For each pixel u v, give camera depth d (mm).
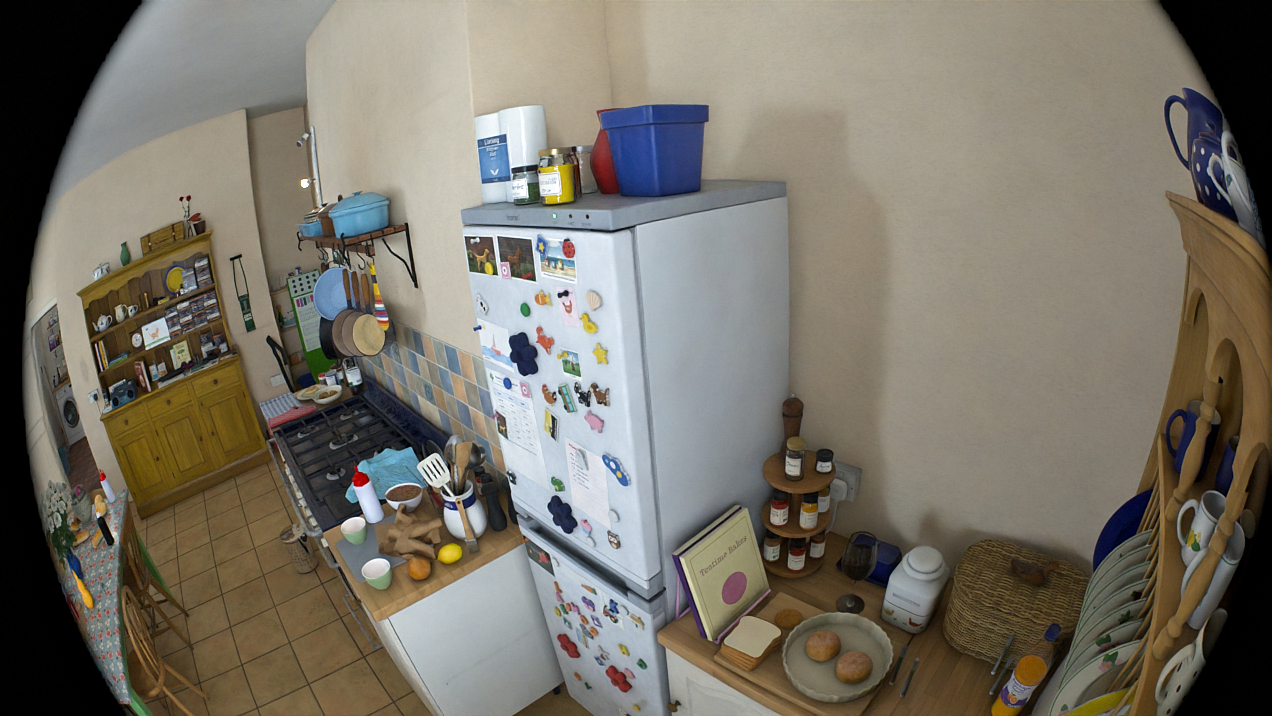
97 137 1670
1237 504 204
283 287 4615
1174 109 559
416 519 1735
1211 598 247
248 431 3756
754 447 1424
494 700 1735
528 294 1175
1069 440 988
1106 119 714
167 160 3007
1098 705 346
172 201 3166
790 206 1341
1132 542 543
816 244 1327
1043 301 960
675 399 1155
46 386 3639
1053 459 1028
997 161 936
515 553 1682
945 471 1254
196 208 3369
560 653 1835
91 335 2635
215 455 3544
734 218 1165
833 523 1495
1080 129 769
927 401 1241
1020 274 982
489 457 1884
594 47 1523
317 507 1846
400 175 1750
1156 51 523
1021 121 862
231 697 1739
